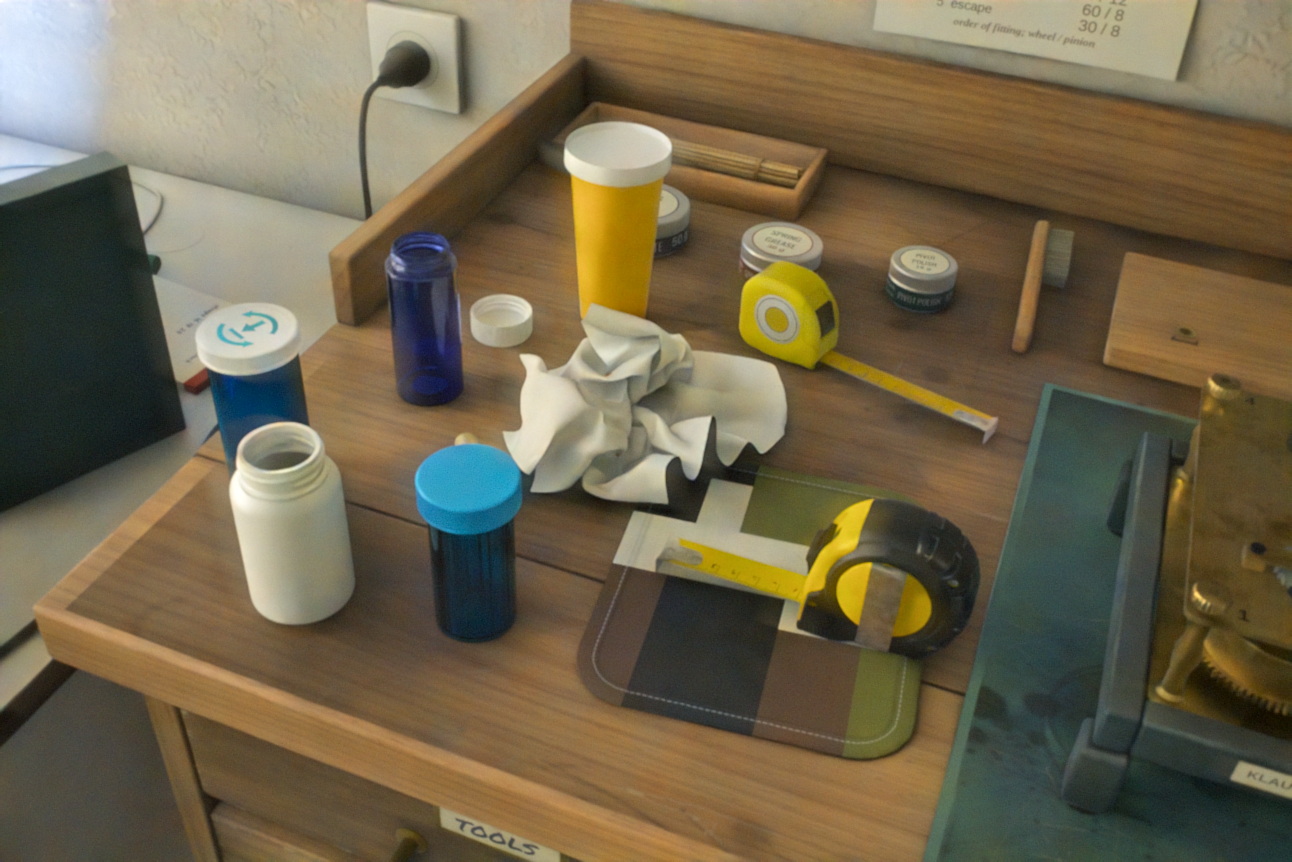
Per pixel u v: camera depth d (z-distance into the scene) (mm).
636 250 746
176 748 673
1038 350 787
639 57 984
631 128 752
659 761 532
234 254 1145
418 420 707
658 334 677
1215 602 460
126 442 912
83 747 884
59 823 880
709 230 888
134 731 937
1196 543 495
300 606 574
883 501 562
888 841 506
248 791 670
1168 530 575
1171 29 850
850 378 755
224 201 1221
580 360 684
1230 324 790
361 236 763
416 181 821
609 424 666
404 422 705
